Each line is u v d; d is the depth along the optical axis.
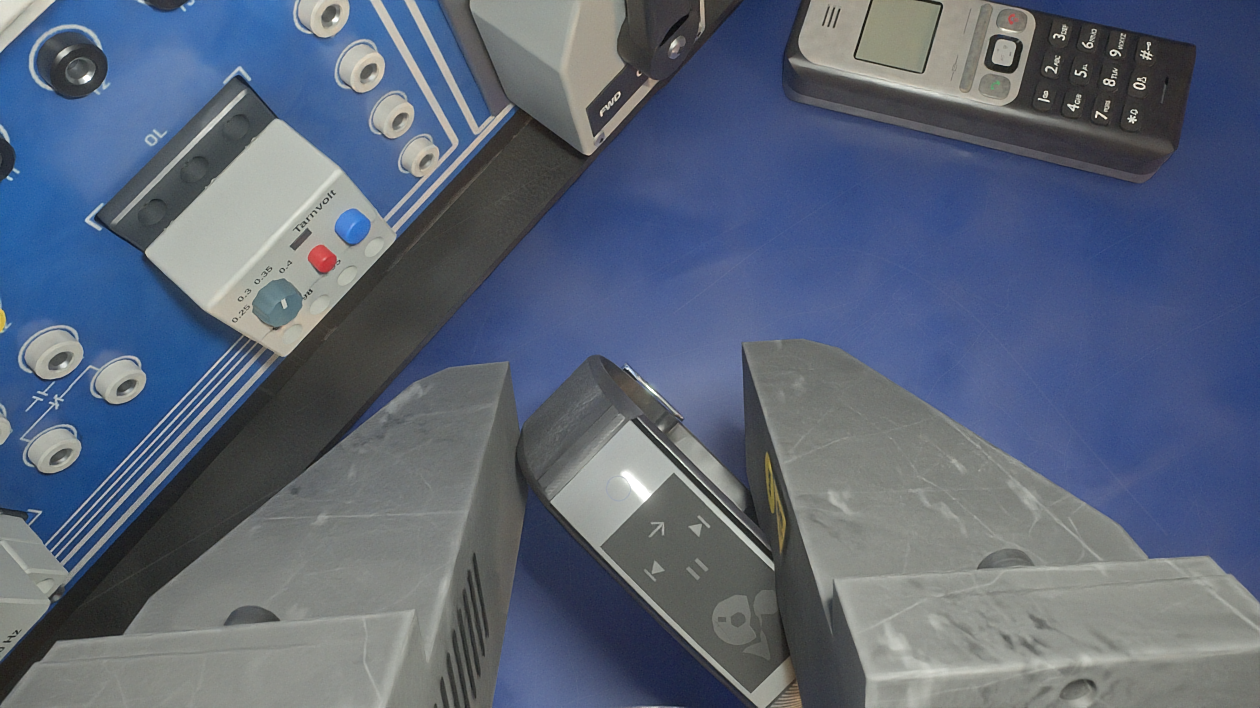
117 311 0.231
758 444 0.138
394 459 0.126
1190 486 0.303
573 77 0.254
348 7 0.221
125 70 0.190
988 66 0.325
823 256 0.338
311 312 0.246
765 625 0.131
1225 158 0.332
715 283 0.339
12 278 0.200
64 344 0.217
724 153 0.354
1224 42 0.345
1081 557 0.094
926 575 0.083
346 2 0.220
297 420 0.315
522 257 0.350
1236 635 0.073
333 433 0.312
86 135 0.192
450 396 0.142
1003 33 0.328
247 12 0.205
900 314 0.329
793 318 0.333
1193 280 0.321
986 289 0.328
